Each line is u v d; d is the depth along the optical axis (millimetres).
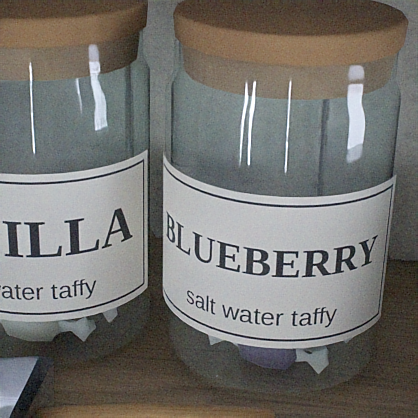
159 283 505
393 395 413
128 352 440
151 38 509
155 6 502
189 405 346
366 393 414
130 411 343
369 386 419
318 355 410
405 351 447
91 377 420
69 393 409
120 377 421
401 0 480
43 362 372
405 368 434
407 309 485
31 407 343
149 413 342
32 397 367
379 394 414
